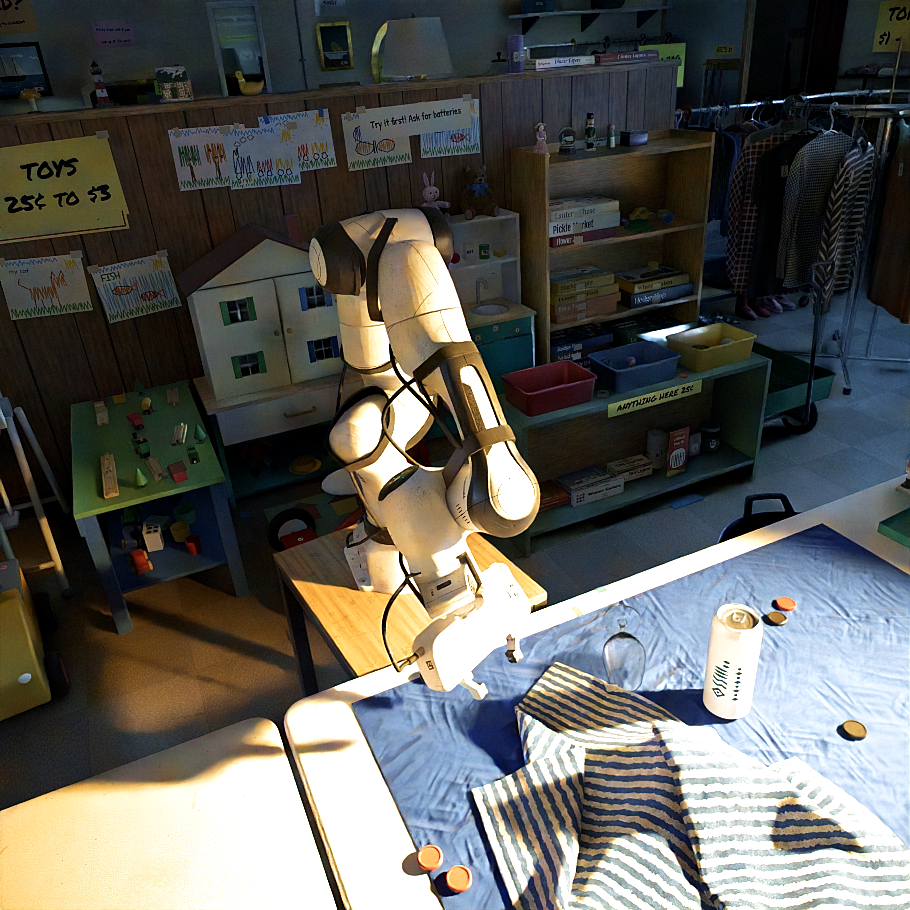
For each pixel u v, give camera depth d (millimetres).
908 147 3239
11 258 2750
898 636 1212
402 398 1320
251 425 2999
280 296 2903
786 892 859
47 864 954
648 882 866
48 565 2618
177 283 3026
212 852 954
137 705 2183
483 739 1082
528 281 3545
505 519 960
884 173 3762
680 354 2804
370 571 1440
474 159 3343
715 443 3060
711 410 3166
